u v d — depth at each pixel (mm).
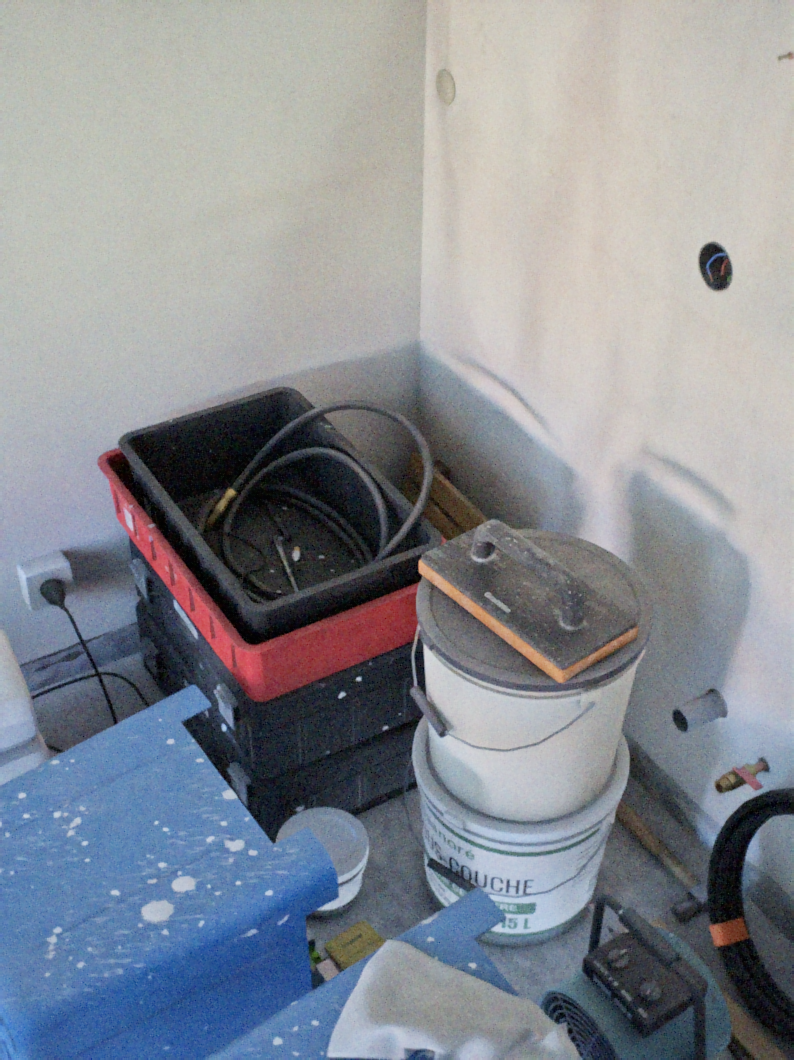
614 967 1839
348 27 2185
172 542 2241
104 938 1708
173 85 2086
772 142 1684
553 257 2152
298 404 2398
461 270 2399
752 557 1961
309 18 2142
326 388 2550
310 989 1899
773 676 2004
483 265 2333
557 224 2116
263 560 2309
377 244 2437
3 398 2217
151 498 2255
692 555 2081
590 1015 1809
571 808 1980
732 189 1768
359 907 2210
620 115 1911
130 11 1993
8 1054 1873
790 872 2117
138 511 2224
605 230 2019
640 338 2027
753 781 2033
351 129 2286
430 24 2245
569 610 1803
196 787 1879
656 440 2070
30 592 2397
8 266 2103
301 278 2392
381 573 2060
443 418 2621
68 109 2022
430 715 1924
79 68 1998
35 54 1955
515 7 2039
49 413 2276
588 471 2253
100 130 2064
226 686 2166
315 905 1800
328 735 2186
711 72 1736
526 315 2268
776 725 2033
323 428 2341
